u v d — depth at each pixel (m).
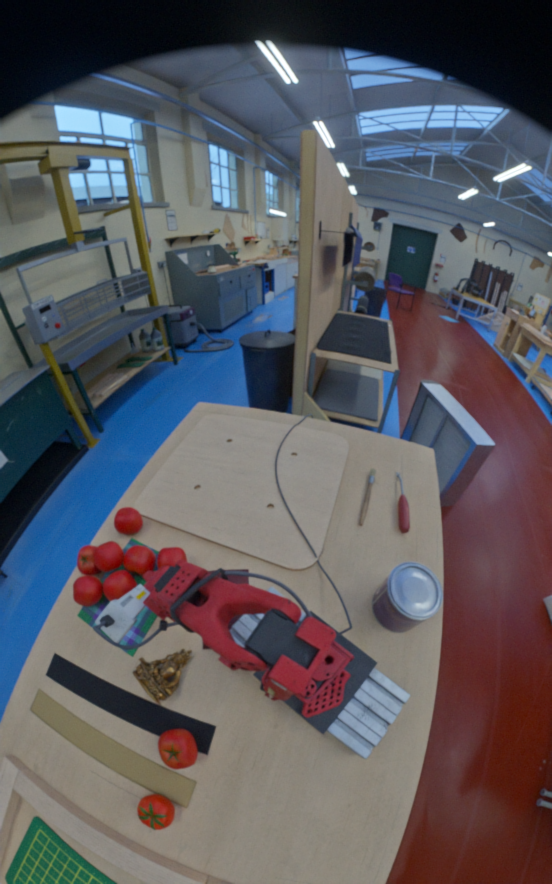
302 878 0.245
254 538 0.564
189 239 2.751
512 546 1.515
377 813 0.300
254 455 0.696
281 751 0.366
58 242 1.260
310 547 0.546
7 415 1.279
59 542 1.594
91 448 2.105
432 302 6.290
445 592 1.374
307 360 1.611
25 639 1.240
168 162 1.553
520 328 3.186
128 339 2.751
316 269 1.173
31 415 1.459
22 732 0.349
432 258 6.957
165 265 2.618
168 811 0.286
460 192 4.123
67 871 0.212
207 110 1.184
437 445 1.635
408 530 0.559
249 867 0.259
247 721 0.393
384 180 4.830
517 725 0.943
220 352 3.061
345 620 0.479
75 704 0.392
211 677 0.431
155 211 1.968
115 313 2.379
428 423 1.657
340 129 2.201
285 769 0.350
